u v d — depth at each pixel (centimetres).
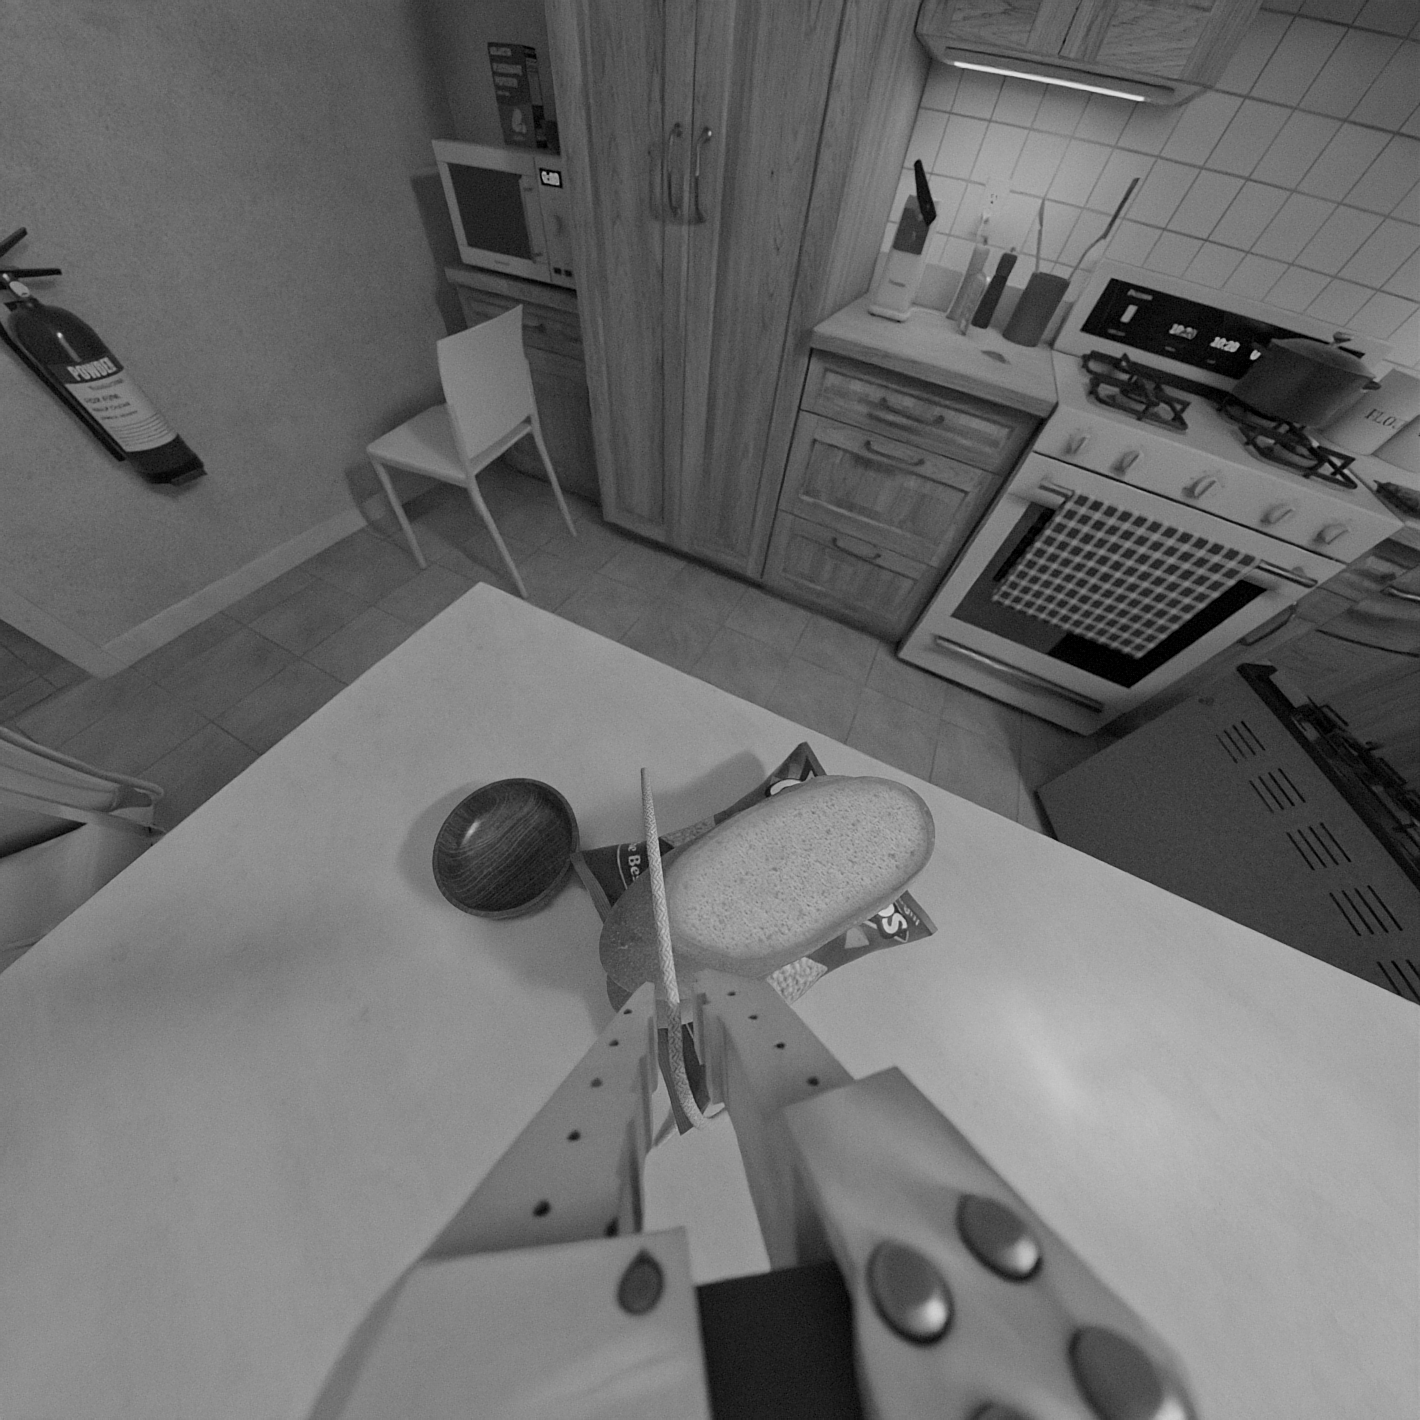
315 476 158.3
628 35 80.7
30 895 56.3
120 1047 18.7
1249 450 91.4
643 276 111.6
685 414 134.7
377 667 32.6
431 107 140.0
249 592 153.1
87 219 92.0
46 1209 15.5
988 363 101.9
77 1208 15.7
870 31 69.1
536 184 119.1
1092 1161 20.3
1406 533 80.8
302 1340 14.7
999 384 94.7
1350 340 88.2
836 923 16.4
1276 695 78.2
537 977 22.6
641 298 115.8
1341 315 97.9
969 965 25.1
